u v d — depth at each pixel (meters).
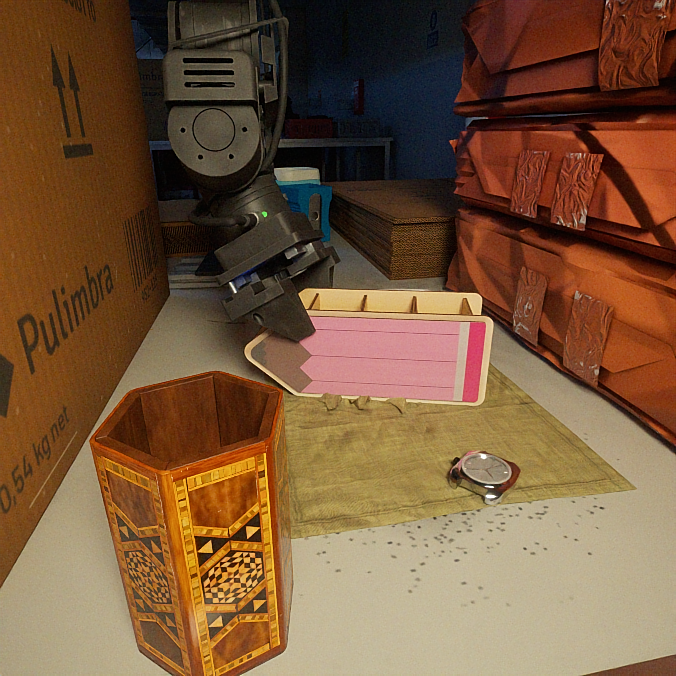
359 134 3.912
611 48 0.338
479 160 0.542
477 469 0.306
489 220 0.557
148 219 0.577
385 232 0.732
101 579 0.246
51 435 0.302
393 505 0.289
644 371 0.347
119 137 0.483
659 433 0.343
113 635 0.218
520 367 0.459
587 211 0.384
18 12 0.291
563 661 0.205
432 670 0.203
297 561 0.255
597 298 0.388
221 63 0.302
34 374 0.285
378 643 0.213
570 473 0.315
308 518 0.281
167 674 0.202
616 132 0.357
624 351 0.361
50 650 0.212
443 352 0.375
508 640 0.214
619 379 0.373
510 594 0.235
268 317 0.360
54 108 0.335
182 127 0.310
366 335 0.378
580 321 0.403
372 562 0.254
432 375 0.384
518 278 0.491
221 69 0.303
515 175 0.473
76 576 0.248
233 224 0.330
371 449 0.340
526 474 0.313
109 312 0.422
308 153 6.607
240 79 0.304
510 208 0.487
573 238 0.435
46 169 0.317
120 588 0.241
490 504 0.287
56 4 0.347
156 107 3.511
